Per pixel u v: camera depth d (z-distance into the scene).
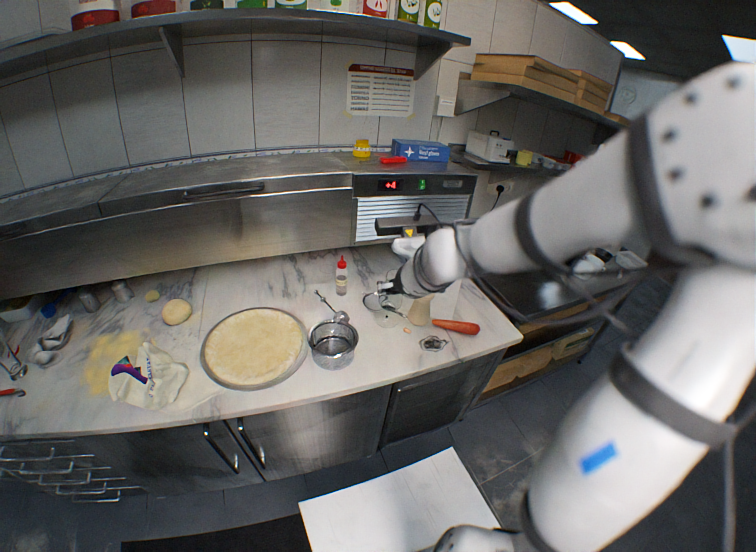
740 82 0.055
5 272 0.565
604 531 0.123
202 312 0.903
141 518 0.924
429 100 1.154
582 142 1.579
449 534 0.271
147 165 0.913
